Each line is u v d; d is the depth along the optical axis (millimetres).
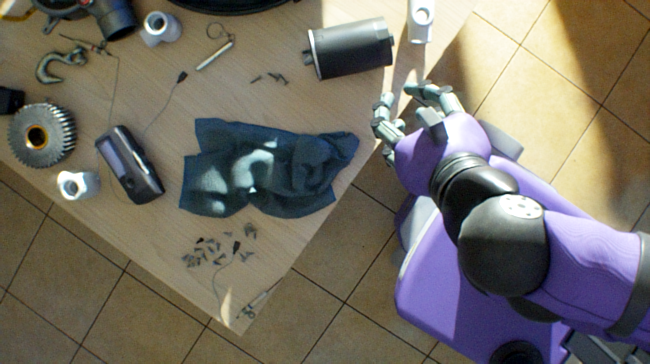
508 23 1620
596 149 1647
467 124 536
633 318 380
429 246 879
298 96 918
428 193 531
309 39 848
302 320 1731
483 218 419
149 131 932
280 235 942
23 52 926
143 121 931
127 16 863
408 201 1524
